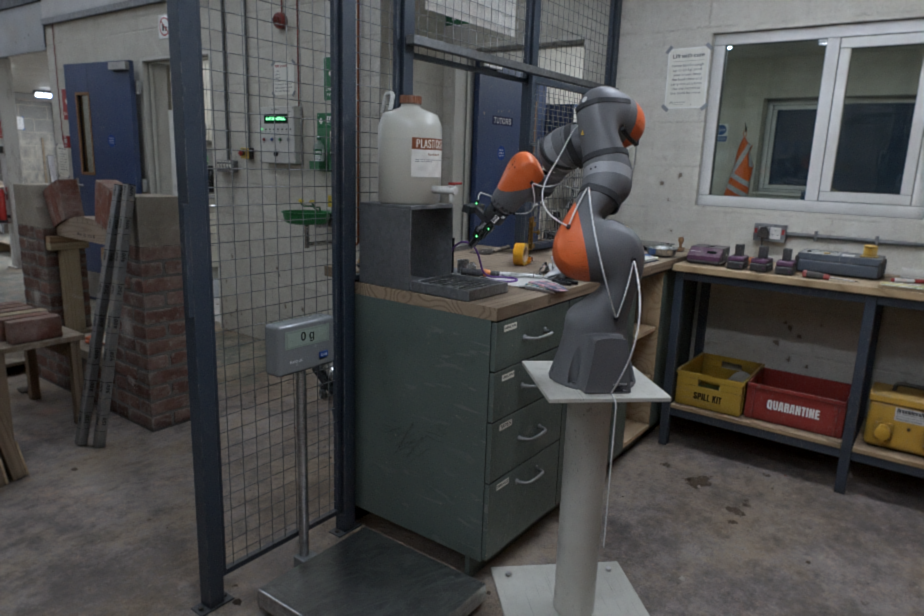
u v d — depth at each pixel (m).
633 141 1.926
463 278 2.251
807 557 2.360
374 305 2.215
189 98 1.673
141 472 2.810
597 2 3.368
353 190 2.176
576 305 1.824
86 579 2.100
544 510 2.393
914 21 2.852
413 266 2.385
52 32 6.031
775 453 3.225
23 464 2.714
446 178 4.417
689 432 3.445
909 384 2.755
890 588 2.199
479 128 4.462
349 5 2.043
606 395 1.737
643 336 3.193
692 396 3.186
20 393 3.659
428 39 2.293
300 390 2.036
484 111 4.478
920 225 2.925
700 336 3.521
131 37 5.302
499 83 4.568
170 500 2.593
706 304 3.477
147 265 3.059
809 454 3.227
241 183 4.755
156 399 3.199
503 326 1.968
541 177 2.173
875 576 2.262
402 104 2.131
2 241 8.407
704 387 3.147
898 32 2.891
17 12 6.375
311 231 4.393
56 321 3.119
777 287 2.863
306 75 4.197
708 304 3.502
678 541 2.432
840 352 3.188
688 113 3.435
